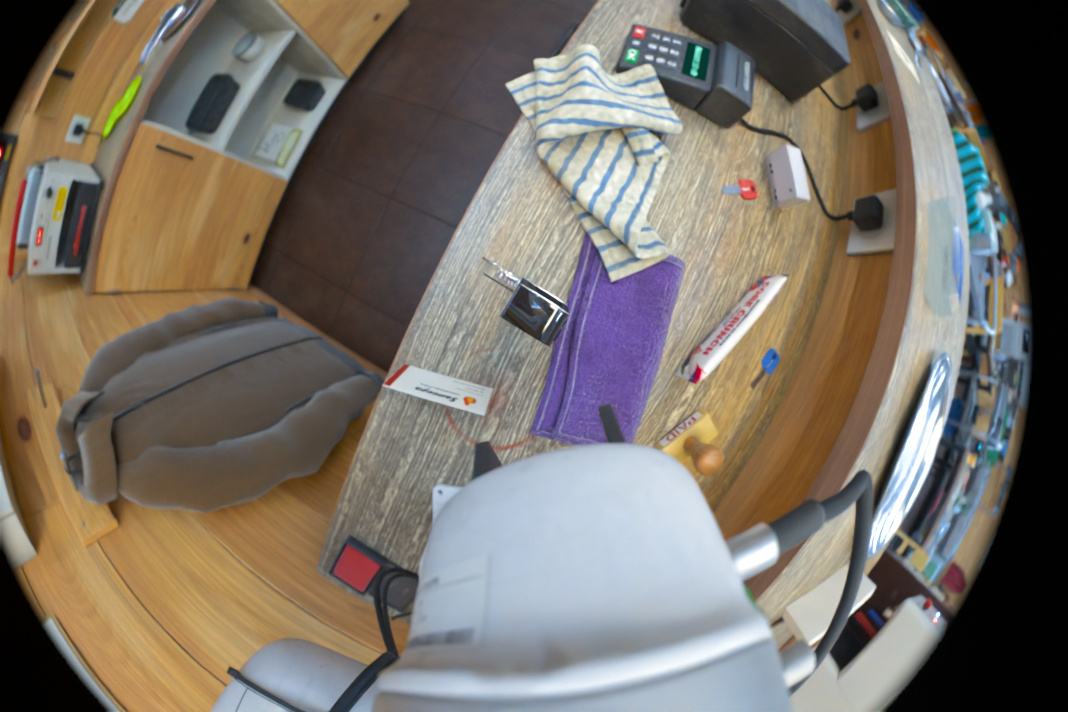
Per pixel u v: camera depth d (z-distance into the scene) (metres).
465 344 0.315
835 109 0.228
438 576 0.058
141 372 0.323
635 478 0.061
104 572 0.112
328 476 0.596
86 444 0.161
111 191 0.385
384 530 0.349
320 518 0.487
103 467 0.172
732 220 0.277
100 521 0.154
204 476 0.290
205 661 0.137
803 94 0.211
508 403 0.318
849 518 0.130
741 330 0.249
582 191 0.268
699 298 0.290
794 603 0.139
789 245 0.270
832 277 0.258
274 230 1.241
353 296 1.235
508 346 0.312
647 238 0.271
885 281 0.169
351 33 0.863
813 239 0.265
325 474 0.596
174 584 0.197
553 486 0.064
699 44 0.217
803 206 0.262
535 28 1.041
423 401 0.325
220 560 0.285
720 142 0.267
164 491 0.234
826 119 0.235
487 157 1.132
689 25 0.239
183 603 0.185
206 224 0.814
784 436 0.261
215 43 0.568
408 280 1.208
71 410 0.163
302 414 0.497
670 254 0.288
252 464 0.356
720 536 0.051
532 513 0.059
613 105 0.232
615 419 0.094
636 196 0.271
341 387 0.635
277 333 0.677
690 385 0.299
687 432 0.283
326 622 0.307
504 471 0.075
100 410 0.216
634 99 0.253
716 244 0.282
